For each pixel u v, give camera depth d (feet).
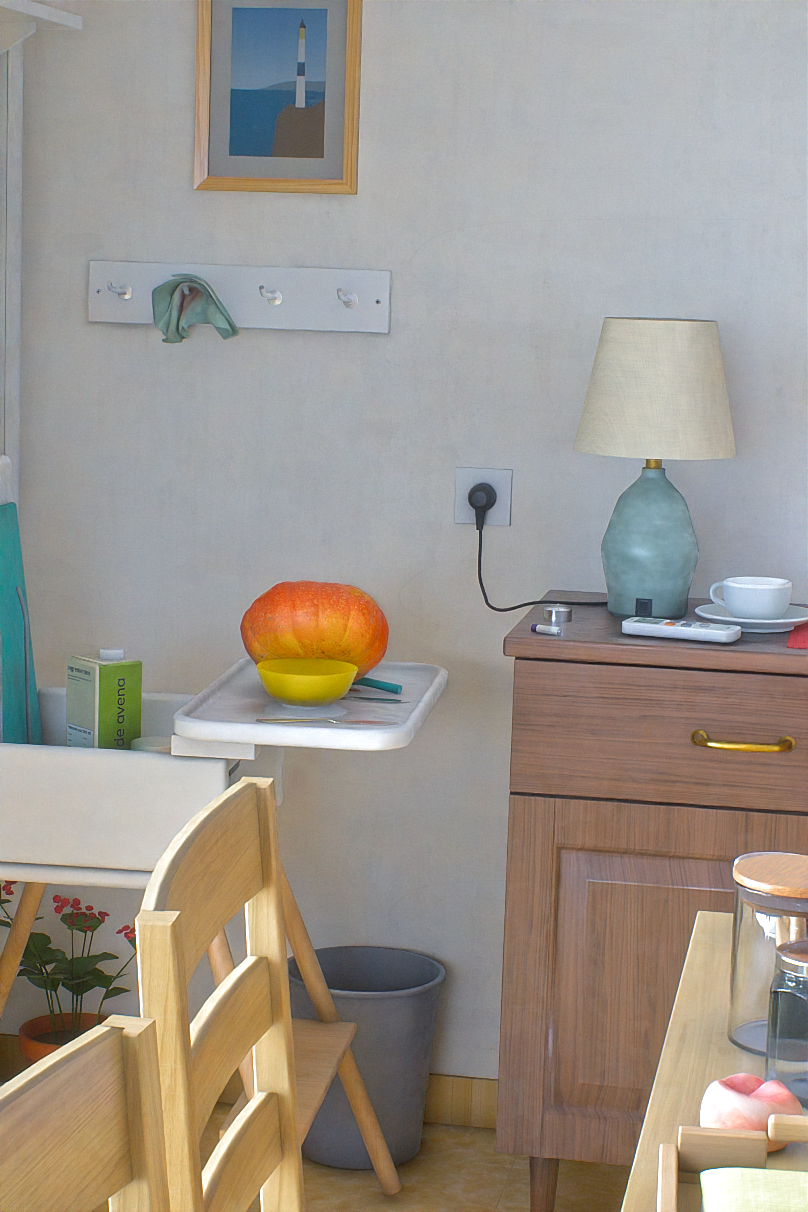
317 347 11.811
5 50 10.703
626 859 10.385
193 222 11.838
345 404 11.824
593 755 10.324
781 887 5.646
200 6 11.641
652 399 10.581
